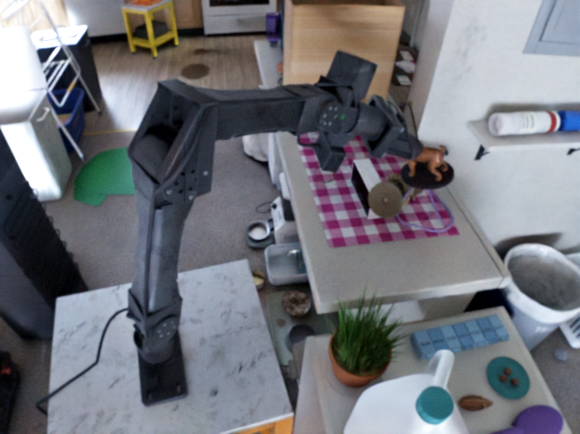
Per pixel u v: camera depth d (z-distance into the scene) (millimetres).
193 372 650
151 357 623
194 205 2226
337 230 866
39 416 1380
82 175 2384
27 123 1851
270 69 1427
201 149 427
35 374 1496
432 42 969
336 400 703
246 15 3862
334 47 1058
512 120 1013
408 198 895
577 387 1511
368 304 763
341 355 651
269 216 2180
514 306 1426
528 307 1358
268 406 615
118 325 706
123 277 1861
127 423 585
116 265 1910
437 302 892
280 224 1924
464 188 1312
